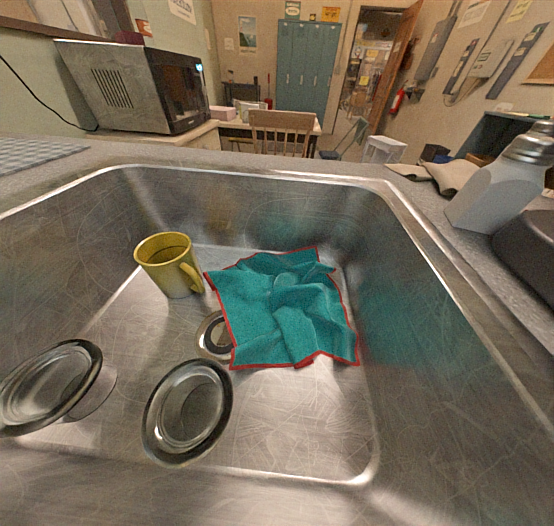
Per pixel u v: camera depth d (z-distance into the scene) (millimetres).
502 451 108
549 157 164
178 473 176
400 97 3490
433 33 2758
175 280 286
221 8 3601
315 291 305
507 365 113
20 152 313
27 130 654
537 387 105
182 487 150
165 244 318
